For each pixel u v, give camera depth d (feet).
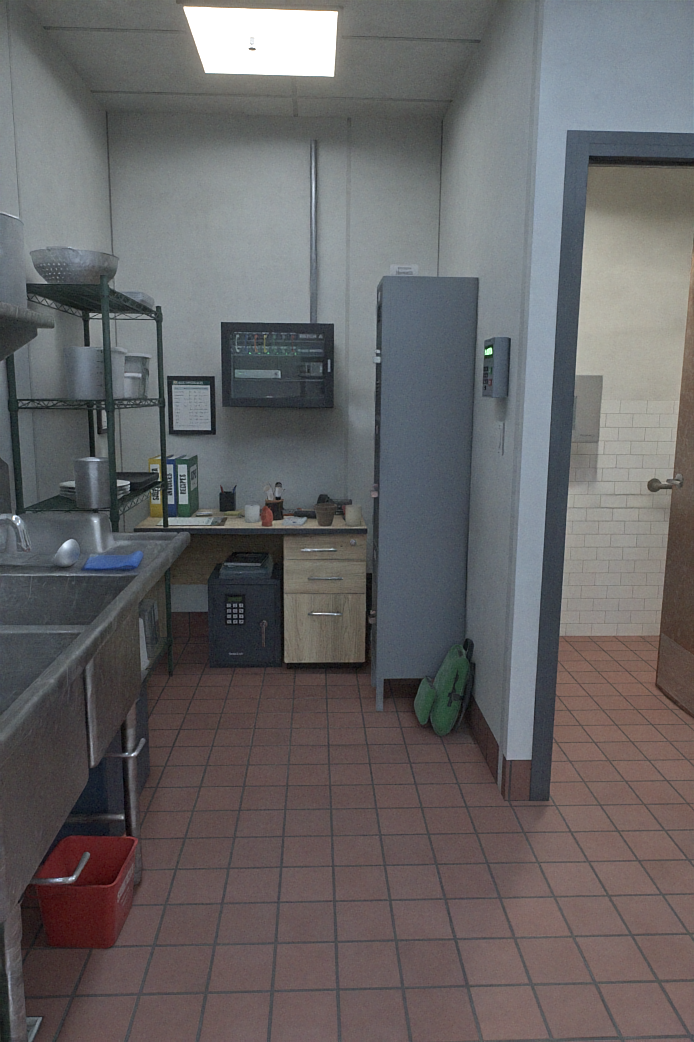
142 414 13.027
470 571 10.147
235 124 12.278
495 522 8.747
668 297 13.067
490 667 8.982
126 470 13.184
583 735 9.939
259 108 11.970
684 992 5.663
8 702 4.982
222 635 12.157
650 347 13.205
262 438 13.189
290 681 11.705
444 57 10.099
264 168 12.415
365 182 12.521
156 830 7.690
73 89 10.534
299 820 7.895
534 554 7.830
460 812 8.076
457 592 10.386
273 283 12.740
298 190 12.498
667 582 11.191
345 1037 5.238
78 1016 5.392
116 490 8.469
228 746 9.533
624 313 13.082
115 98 11.619
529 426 7.593
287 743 9.630
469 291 9.685
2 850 3.674
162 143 12.281
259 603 12.091
